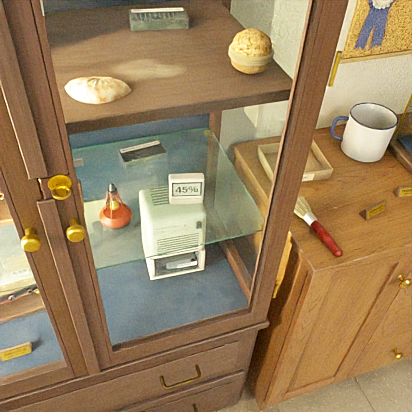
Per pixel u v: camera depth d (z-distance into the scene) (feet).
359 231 3.254
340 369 4.675
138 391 3.633
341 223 3.302
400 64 4.010
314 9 1.797
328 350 4.255
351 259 3.068
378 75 4.012
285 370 4.164
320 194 3.512
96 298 2.601
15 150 1.769
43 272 2.300
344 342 4.252
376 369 5.325
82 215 2.122
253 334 3.648
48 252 2.214
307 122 2.197
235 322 3.372
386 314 4.049
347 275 3.269
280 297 3.715
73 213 2.094
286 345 3.826
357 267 3.236
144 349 3.192
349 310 3.778
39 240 2.022
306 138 2.271
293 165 2.379
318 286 3.234
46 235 2.132
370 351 4.602
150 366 3.427
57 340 2.758
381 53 3.803
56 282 2.386
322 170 3.563
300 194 3.502
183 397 4.050
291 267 3.390
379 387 5.173
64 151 1.850
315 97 2.103
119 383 3.426
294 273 3.362
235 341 3.618
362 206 3.439
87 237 2.233
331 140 4.018
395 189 3.535
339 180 3.640
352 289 3.518
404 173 3.740
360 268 3.262
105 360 3.114
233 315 3.333
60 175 1.918
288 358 3.986
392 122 3.758
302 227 3.256
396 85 4.174
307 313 3.482
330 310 3.650
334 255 3.066
